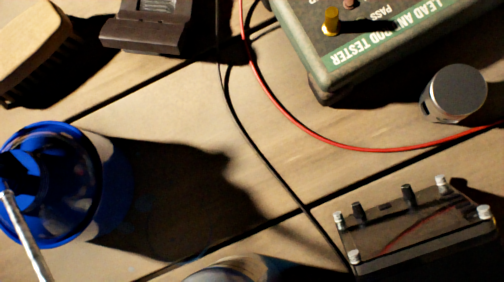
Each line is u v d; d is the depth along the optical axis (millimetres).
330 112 403
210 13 434
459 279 292
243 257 356
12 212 289
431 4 344
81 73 450
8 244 441
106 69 446
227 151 415
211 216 410
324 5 359
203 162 417
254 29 430
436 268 295
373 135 394
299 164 402
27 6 471
